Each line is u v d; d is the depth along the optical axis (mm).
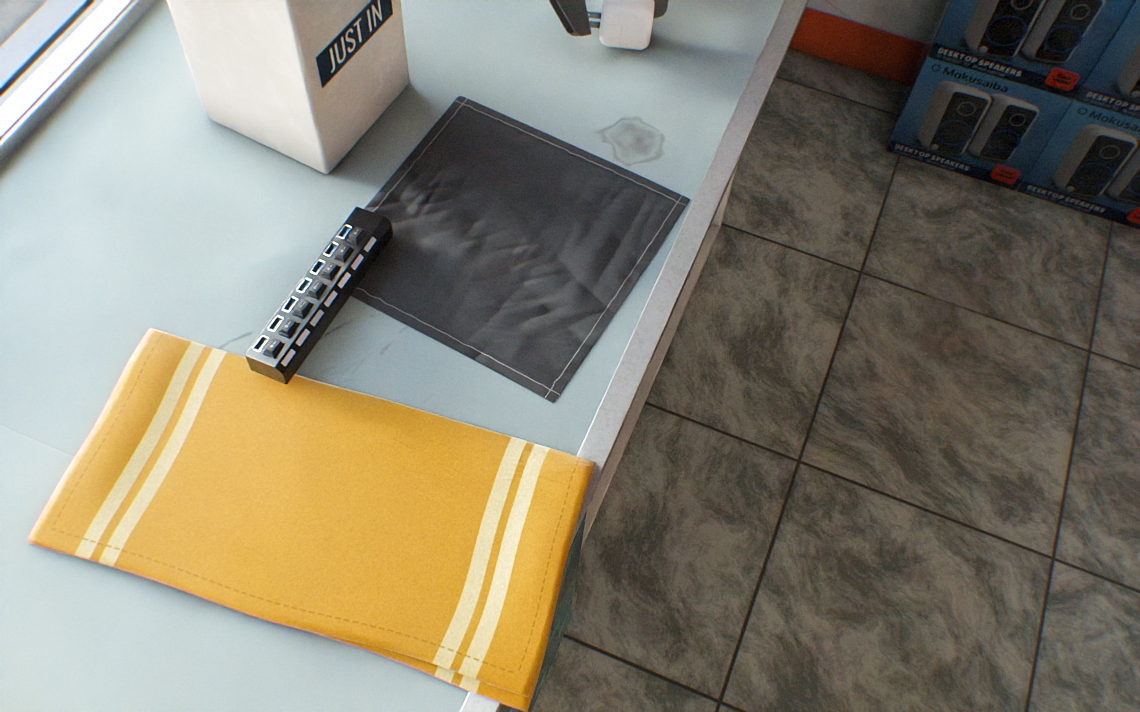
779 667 1249
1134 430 1438
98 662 685
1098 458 1413
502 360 816
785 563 1317
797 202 1625
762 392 1445
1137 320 1534
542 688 1225
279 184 899
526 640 697
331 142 882
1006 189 1656
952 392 1458
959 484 1384
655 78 984
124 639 694
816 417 1428
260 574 713
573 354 821
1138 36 1372
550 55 994
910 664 1257
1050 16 1396
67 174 896
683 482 1370
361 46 857
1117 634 1287
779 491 1369
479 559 728
